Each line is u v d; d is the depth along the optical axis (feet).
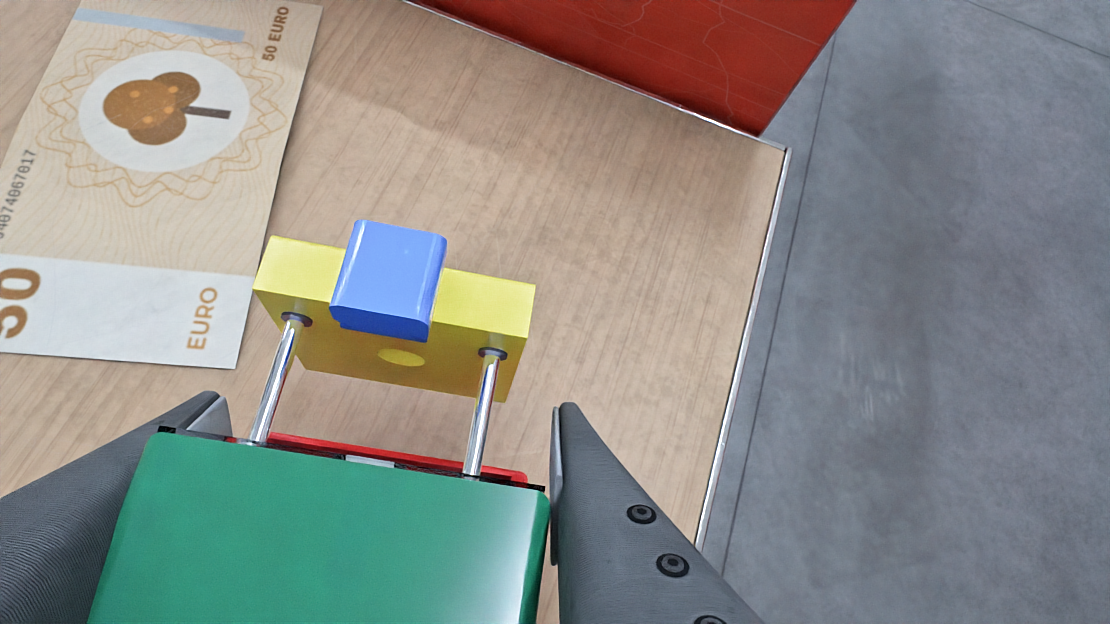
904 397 3.513
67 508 0.269
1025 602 3.173
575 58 0.820
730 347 0.684
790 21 0.679
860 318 3.667
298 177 0.678
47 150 0.632
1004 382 3.659
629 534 0.269
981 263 3.974
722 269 0.721
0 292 0.579
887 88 4.449
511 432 0.610
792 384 3.431
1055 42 4.962
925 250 3.941
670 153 0.774
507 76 0.778
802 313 3.616
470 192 0.706
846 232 3.894
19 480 0.527
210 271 0.616
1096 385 3.757
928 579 3.137
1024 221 4.173
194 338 0.592
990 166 4.318
